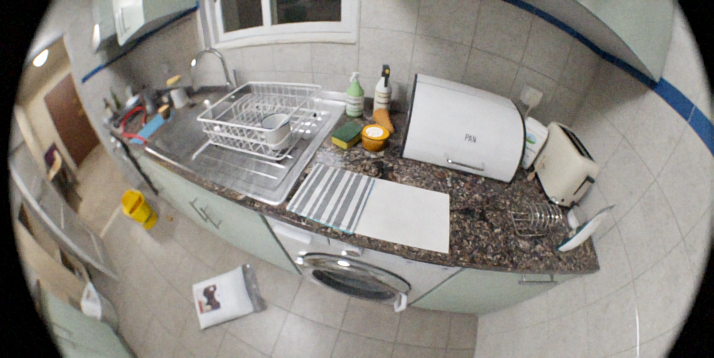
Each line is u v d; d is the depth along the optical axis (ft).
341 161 1.899
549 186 1.604
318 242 1.915
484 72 2.008
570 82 1.571
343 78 2.591
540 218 1.477
